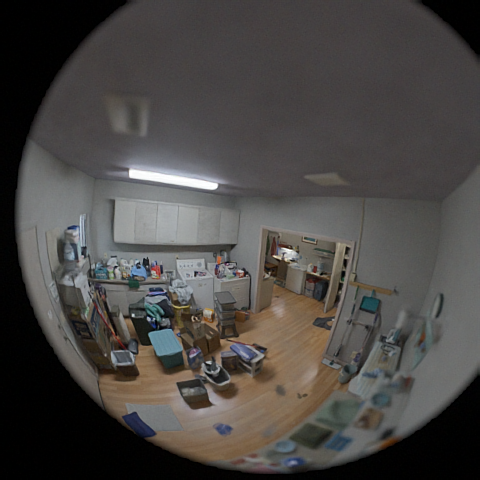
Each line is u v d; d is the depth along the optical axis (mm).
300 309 3706
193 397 807
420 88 195
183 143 780
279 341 2437
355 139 587
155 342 1351
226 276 3203
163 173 1591
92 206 1763
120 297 1771
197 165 1255
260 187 2198
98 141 521
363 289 1812
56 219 542
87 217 1595
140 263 2484
